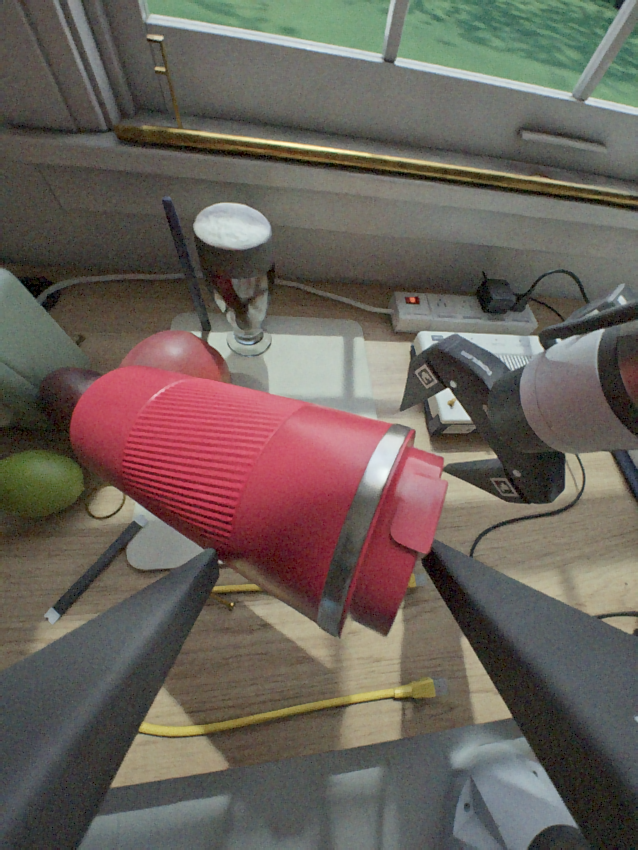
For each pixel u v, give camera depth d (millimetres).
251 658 267
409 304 460
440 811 280
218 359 321
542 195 398
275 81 341
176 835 251
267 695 257
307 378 404
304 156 340
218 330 420
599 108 382
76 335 390
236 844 254
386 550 90
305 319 451
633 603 333
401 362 444
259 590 288
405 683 273
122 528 298
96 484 313
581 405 133
